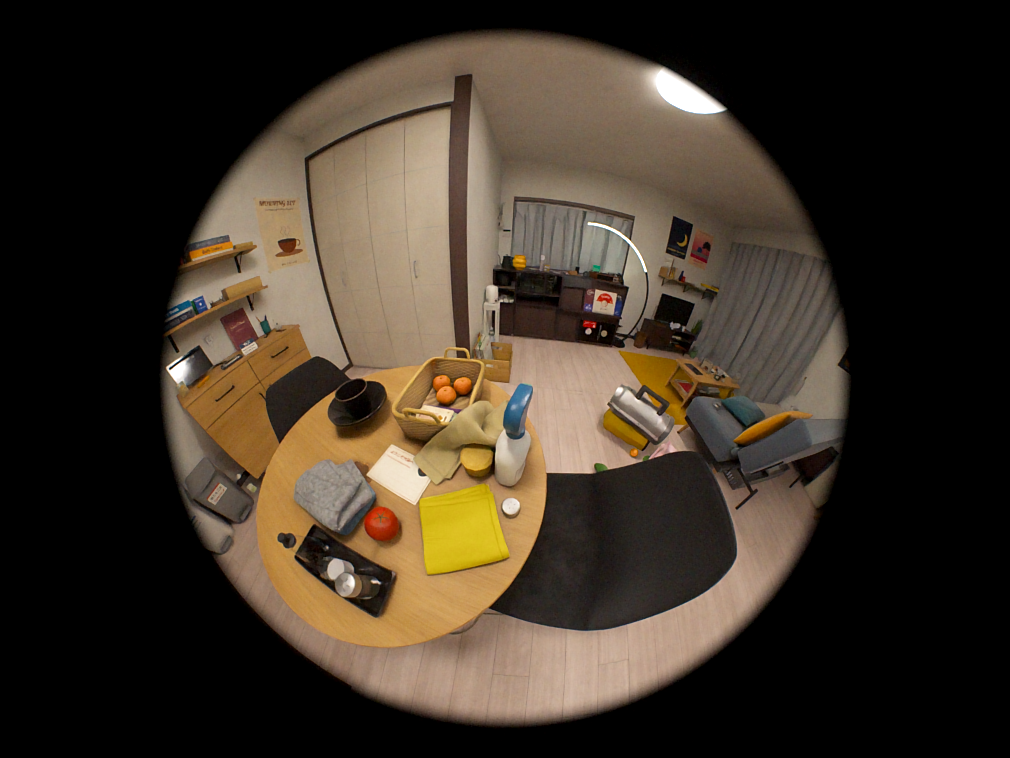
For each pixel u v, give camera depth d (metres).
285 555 0.176
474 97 0.601
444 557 0.250
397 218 1.083
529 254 2.535
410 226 1.121
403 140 0.736
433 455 0.423
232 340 0.622
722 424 0.915
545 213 2.149
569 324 2.605
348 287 1.413
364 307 1.525
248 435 0.633
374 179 0.892
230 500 0.447
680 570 0.197
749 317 1.586
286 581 0.140
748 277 1.503
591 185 1.826
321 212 0.994
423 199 1.007
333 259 1.254
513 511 0.325
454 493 0.356
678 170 1.054
